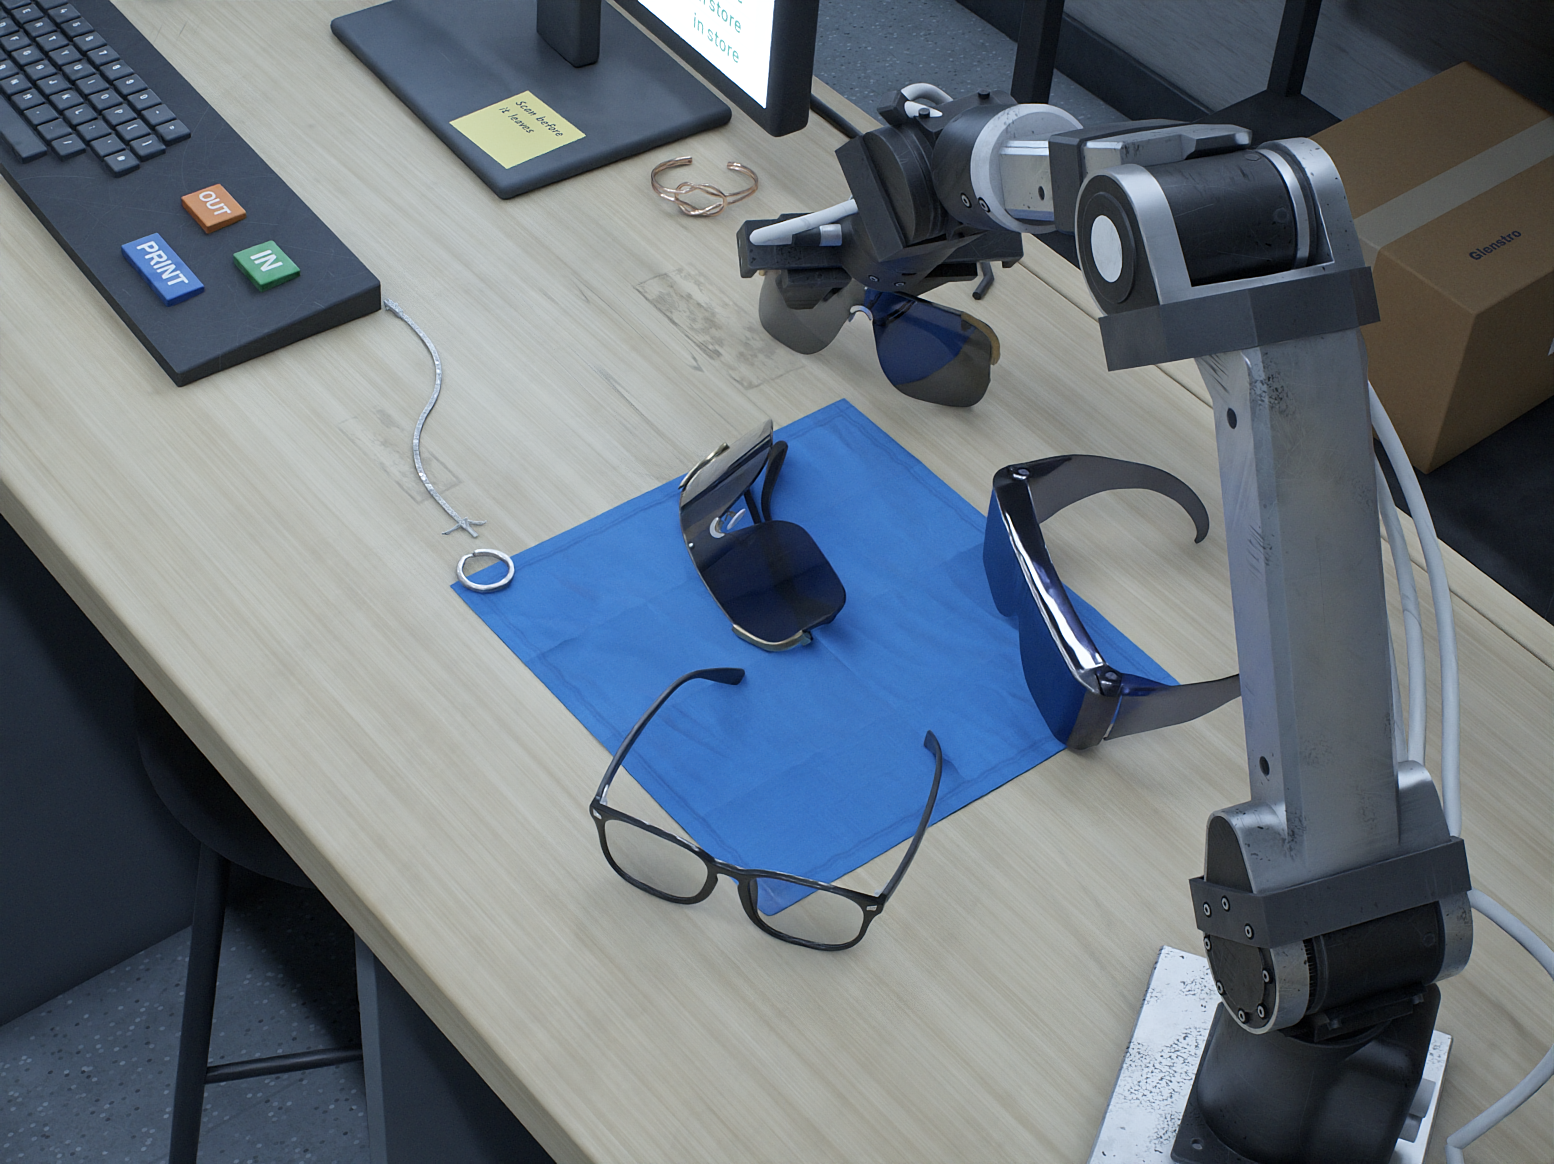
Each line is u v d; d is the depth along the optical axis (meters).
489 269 1.565
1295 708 1.028
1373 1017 1.082
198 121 1.622
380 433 1.457
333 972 2.336
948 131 1.229
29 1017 2.278
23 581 1.976
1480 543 2.500
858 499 1.442
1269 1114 1.113
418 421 1.463
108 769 2.165
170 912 2.330
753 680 1.343
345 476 1.431
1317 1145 1.122
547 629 1.359
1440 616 1.095
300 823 1.261
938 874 1.263
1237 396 1.010
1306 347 1.002
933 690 1.345
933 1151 1.152
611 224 1.603
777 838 1.271
